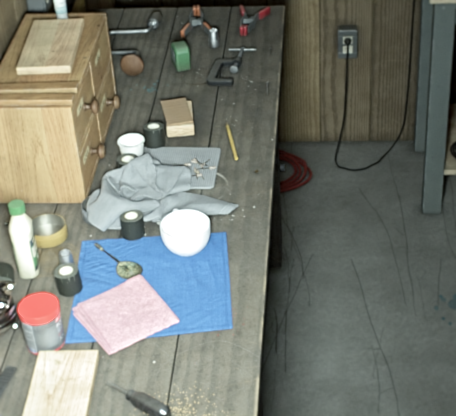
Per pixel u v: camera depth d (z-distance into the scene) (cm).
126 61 289.9
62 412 190.7
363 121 422.2
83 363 200.5
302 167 414.4
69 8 318.9
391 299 349.8
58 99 231.8
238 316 211.7
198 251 225.7
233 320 210.8
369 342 334.1
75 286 218.1
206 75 291.2
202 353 203.8
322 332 338.8
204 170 253.1
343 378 322.1
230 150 260.4
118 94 285.3
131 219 231.1
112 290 218.9
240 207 241.2
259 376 198.3
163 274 223.2
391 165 412.5
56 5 262.4
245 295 216.7
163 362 202.3
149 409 188.8
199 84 287.4
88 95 248.7
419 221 382.9
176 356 203.5
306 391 318.6
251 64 295.0
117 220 238.1
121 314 212.6
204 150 260.1
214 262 225.6
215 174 251.5
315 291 355.0
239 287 218.8
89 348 206.5
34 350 205.0
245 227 235.1
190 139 265.4
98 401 195.0
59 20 261.8
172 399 194.5
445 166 378.1
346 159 417.4
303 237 378.8
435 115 362.5
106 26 269.3
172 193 245.2
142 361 202.8
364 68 408.7
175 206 241.8
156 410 187.8
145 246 231.2
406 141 425.6
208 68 294.4
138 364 202.2
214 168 252.9
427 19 386.4
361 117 421.2
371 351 330.8
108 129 270.8
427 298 349.3
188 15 321.6
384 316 343.4
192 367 200.8
